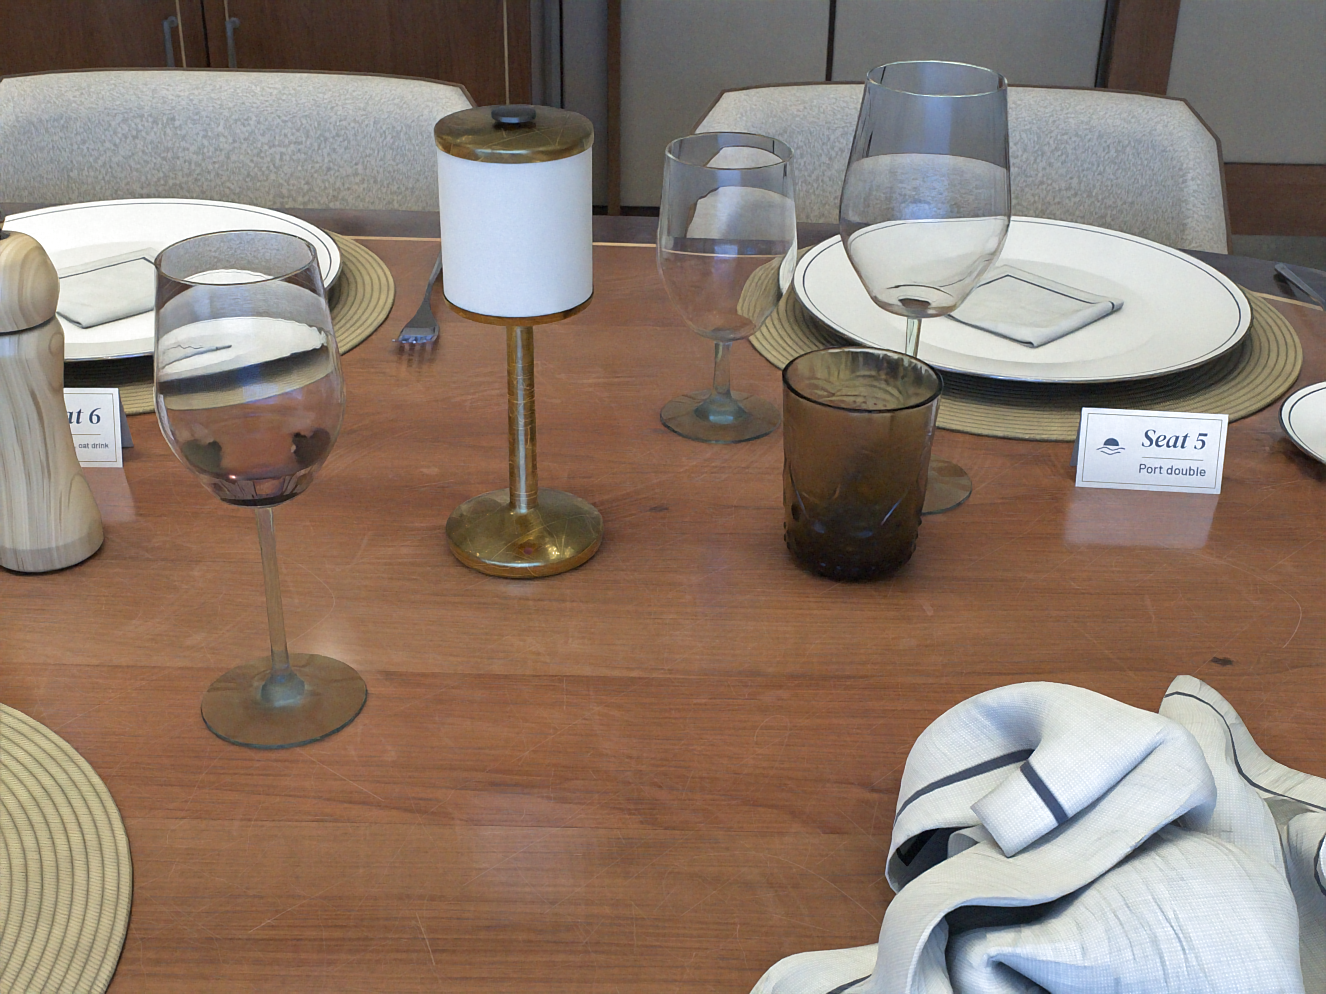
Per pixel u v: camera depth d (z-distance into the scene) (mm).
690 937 634
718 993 609
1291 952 553
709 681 782
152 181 1487
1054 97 1460
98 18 2731
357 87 1460
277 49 2750
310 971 615
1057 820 588
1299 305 1207
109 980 607
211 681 776
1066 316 1137
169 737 738
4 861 661
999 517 924
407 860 669
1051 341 1115
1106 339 1120
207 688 771
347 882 657
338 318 1151
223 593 843
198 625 817
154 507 920
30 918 633
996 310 1155
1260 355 1119
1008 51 3184
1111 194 1466
